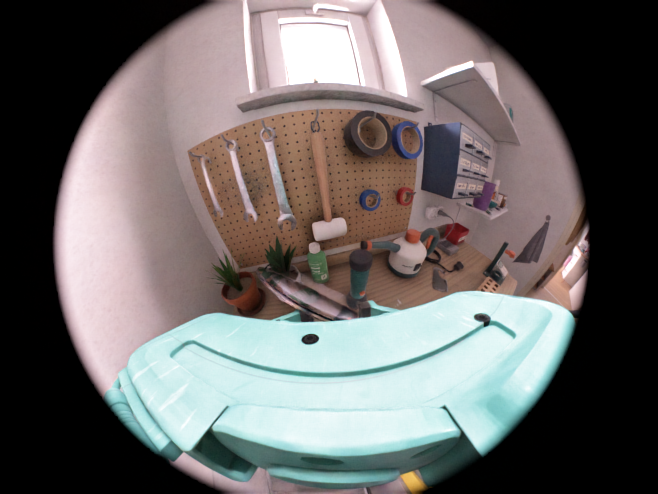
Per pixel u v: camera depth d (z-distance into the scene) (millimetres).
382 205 398
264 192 308
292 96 182
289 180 306
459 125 152
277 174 253
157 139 110
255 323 61
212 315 64
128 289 68
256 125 210
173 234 206
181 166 210
